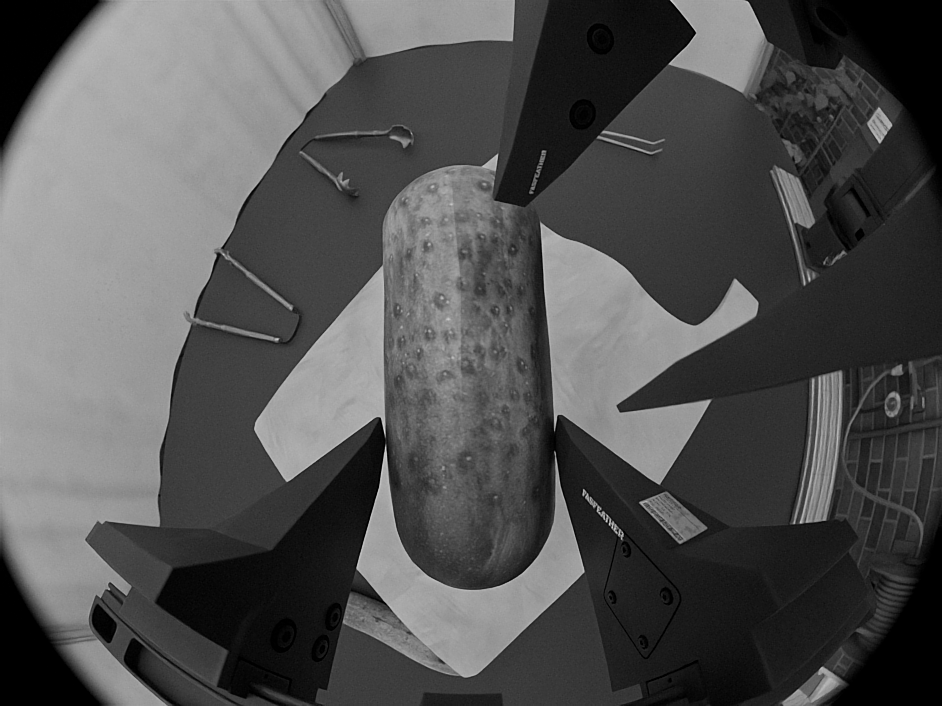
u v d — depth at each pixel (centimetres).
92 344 22.4
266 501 5.2
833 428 17.7
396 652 23.1
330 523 6.0
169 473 34.3
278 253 39.0
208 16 16.5
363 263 35.1
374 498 8.4
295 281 36.7
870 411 44.4
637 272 28.9
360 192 38.7
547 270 29.4
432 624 21.3
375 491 8.4
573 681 19.0
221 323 38.3
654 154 32.3
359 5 38.2
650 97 35.5
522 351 8.3
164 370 36.8
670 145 32.3
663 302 27.7
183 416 36.0
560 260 29.3
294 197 41.8
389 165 39.1
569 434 8.1
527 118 5.6
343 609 5.9
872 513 30.6
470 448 7.5
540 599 22.5
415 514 7.7
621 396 25.6
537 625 22.0
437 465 7.6
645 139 33.2
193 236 37.1
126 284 26.6
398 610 22.6
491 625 21.3
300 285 36.4
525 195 7.5
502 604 22.7
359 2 37.3
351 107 47.0
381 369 30.5
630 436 24.9
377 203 37.4
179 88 21.5
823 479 16.8
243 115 36.3
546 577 23.2
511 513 7.4
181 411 36.4
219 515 30.7
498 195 7.2
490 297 8.0
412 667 22.3
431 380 7.8
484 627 21.1
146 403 32.5
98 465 22.3
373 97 46.5
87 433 21.0
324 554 5.6
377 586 24.6
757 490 20.7
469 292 7.9
